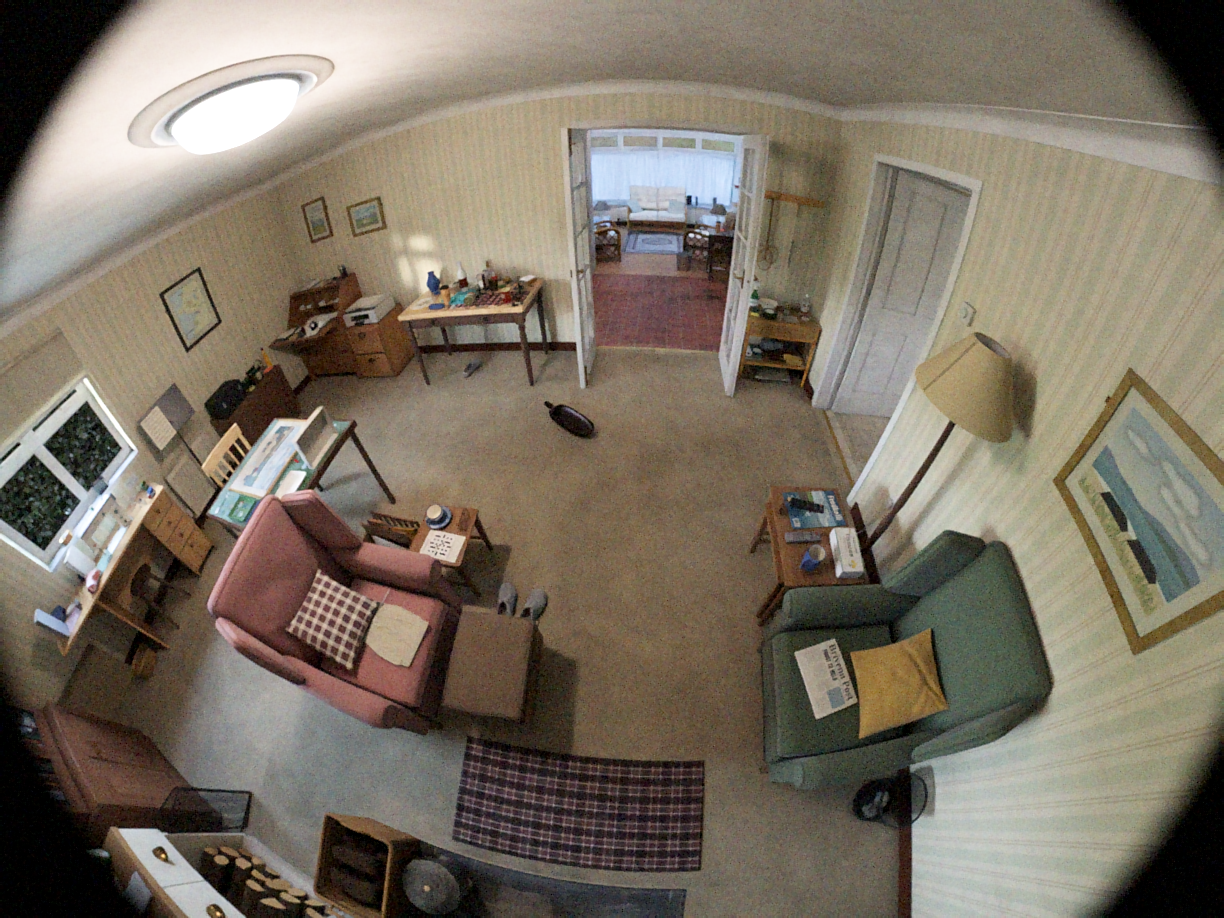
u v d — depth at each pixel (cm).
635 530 224.7
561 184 255.4
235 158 92.3
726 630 179.9
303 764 108.6
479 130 220.8
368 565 141.0
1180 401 25.2
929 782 89.7
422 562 140.3
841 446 271.3
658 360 351.9
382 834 82.8
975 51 32.7
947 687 90.8
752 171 210.1
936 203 165.2
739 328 269.1
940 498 138.8
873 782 111.7
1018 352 88.8
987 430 84.7
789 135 207.2
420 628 134.8
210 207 160.0
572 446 274.1
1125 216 30.1
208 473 141.8
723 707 151.8
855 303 233.6
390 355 331.0
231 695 121.3
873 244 200.7
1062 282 61.2
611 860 100.0
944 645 101.1
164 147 36.2
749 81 159.1
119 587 106.0
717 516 230.4
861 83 101.8
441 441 279.8
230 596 86.6
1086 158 34.9
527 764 132.3
